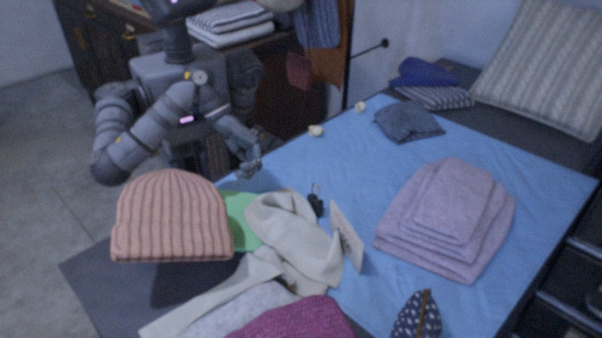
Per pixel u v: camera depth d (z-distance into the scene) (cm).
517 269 80.2
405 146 114.5
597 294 119.3
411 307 63.9
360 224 90.5
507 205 90.9
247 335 55.2
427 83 135.6
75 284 78.4
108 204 244.9
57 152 288.7
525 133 119.5
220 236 74.3
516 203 95.4
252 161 85.2
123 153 79.2
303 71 147.9
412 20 168.5
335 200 96.9
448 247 77.6
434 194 80.6
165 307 74.3
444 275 78.3
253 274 77.2
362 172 105.3
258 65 116.2
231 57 114.7
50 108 339.9
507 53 129.3
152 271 80.8
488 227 84.6
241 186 101.3
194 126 113.4
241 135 83.6
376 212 93.5
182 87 80.0
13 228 229.5
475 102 134.6
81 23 257.2
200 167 143.1
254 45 168.7
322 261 78.8
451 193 81.6
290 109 203.7
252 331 55.7
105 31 232.5
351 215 92.8
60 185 259.5
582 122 115.2
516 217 91.8
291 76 153.7
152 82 101.5
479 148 113.4
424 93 133.3
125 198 73.8
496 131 120.4
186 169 140.2
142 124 79.4
